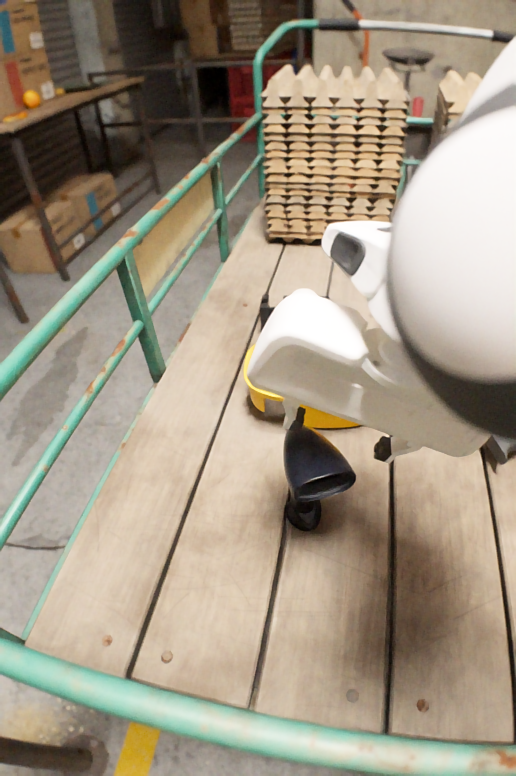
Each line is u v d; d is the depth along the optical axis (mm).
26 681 193
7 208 2595
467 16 2117
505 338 89
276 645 397
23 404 1478
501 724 333
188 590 439
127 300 583
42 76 1928
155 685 374
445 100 767
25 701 813
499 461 513
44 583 1014
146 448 577
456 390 110
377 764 166
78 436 1365
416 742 173
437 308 102
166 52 4333
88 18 2725
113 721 796
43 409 1457
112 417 1422
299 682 372
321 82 747
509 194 83
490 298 89
